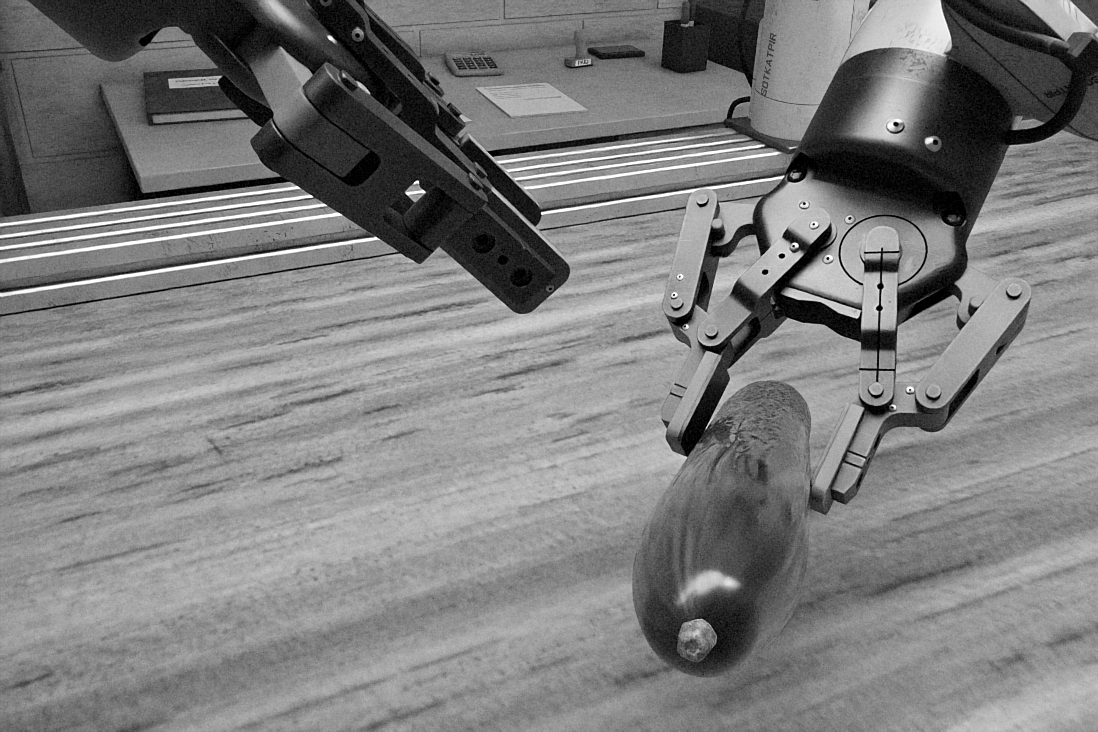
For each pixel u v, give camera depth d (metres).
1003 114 0.386
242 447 0.565
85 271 0.715
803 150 0.400
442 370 0.646
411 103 0.263
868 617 0.458
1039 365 0.670
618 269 0.792
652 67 2.181
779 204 0.406
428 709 0.406
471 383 0.633
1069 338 0.706
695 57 2.137
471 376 0.640
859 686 0.422
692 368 0.393
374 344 0.675
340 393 0.619
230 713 0.402
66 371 0.634
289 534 0.500
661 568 0.225
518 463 0.558
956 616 0.460
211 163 1.554
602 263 0.801
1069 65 0.346
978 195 0.384
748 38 2.261
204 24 0.230
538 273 0.292
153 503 0.519
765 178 0.941
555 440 0.579
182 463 0.551
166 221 0.749
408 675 0.422
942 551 0.500
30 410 0.594
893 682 0.425
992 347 0.357
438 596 0.464
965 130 0.376
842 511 0.527
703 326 0.393
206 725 0.397
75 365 0.641
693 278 0.403
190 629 0.442
